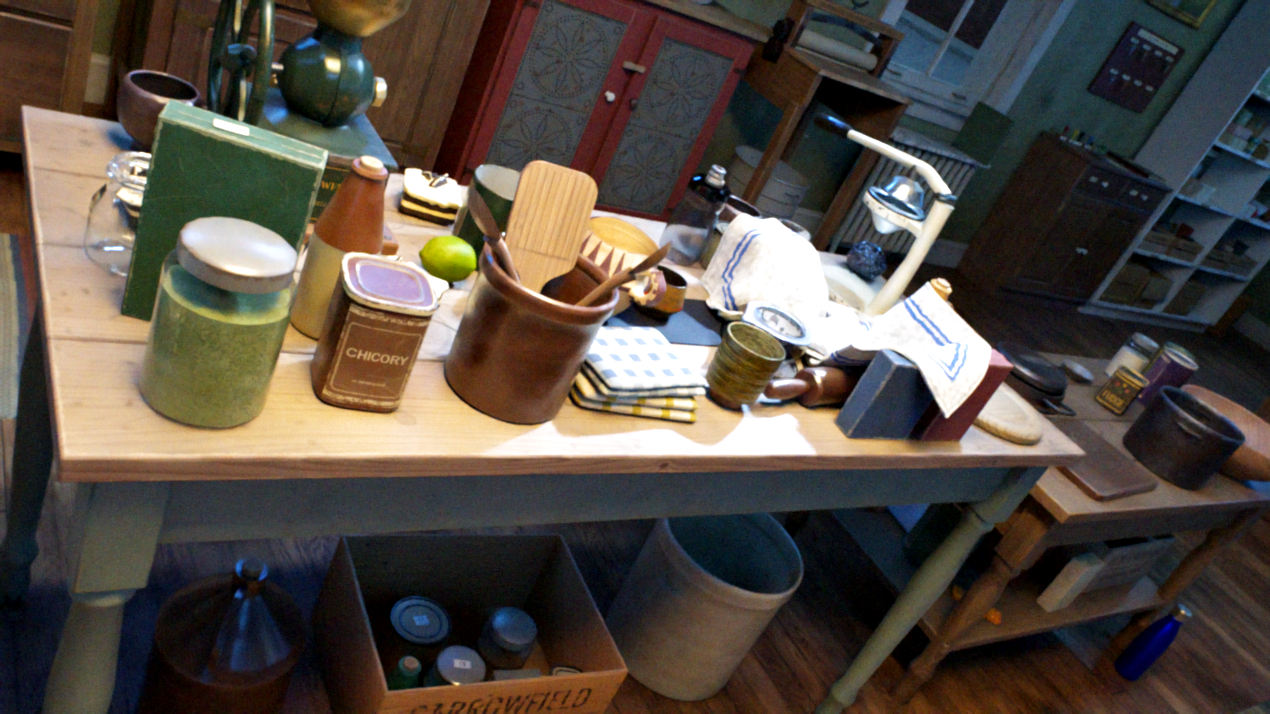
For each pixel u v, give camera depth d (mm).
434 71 2792
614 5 3023
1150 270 6311
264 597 1338
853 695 1917
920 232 1663
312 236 950
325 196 1130
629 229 1290
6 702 1355
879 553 2242
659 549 1810
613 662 1637
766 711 1958
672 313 1350
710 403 1224
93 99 2901
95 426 766
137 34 2629
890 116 3716
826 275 1798
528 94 3082
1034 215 5137
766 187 3763
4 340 1929
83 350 832
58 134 1110
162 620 1323
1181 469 2142
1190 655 2887
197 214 850
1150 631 2571
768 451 1183
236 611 1266
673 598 1783
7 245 2178
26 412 1290
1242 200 5966
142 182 1003
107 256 956
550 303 926
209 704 1308
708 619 1769
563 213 1011
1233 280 6742
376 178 919
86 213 1003
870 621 2361
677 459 1094
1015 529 1922
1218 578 3441
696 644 1800
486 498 1059
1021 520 1913
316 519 959
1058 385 2190
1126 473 2049
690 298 1478
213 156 825
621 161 3416
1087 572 2289
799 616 2261
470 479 1028
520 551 1803
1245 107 5929
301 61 1075
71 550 855
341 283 877
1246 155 5602
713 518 2001
